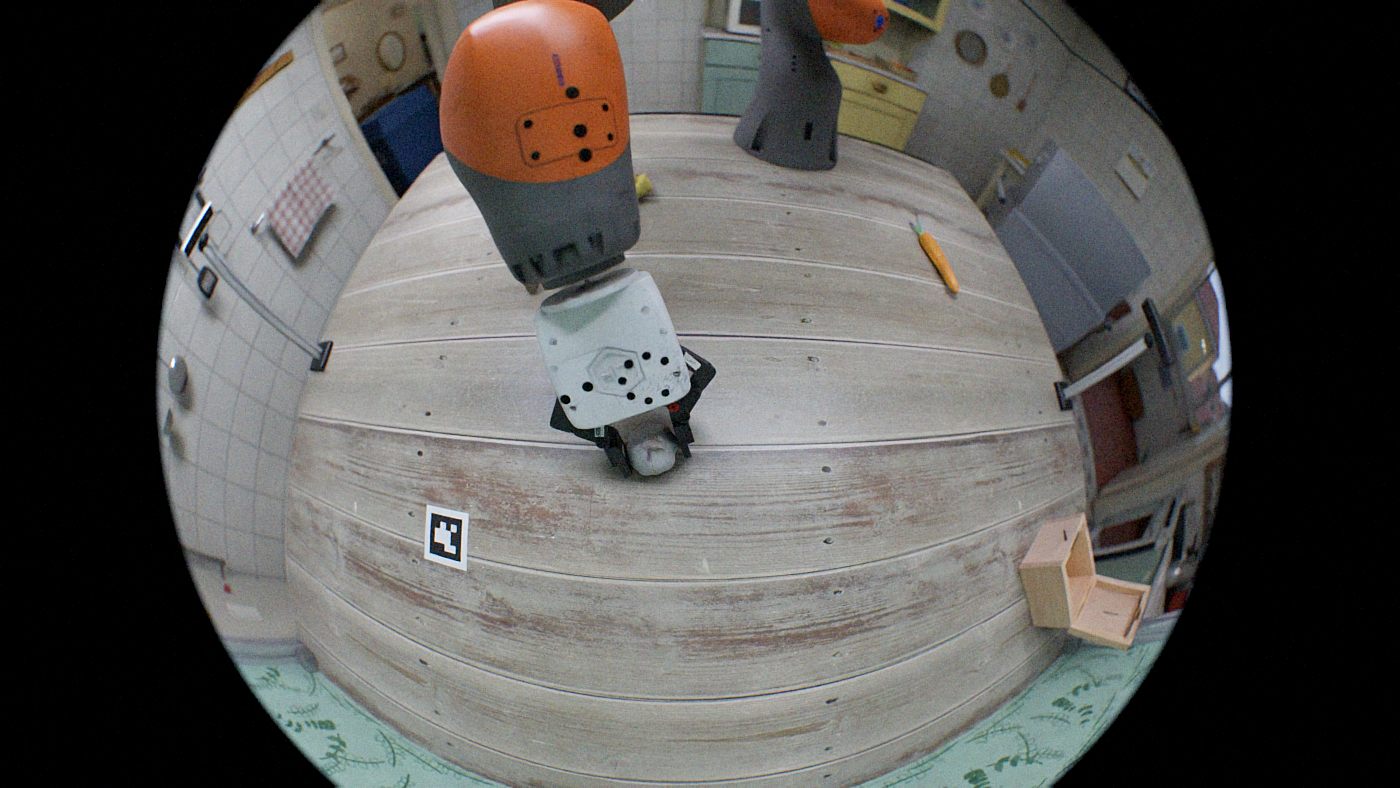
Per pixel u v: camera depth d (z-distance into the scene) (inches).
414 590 9.81
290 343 21.47
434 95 92.67
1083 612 5.95
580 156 5.68
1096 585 6.35
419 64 67.99
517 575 10.88
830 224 19.31
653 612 10.76
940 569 11.32
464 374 14.13
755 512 12.46
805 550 11.88
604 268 7.88
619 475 12.80
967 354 16.02
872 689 9.11
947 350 16.00
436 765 4.50
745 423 13.87
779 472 13.11
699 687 9.49
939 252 17.85
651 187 18.30
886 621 10.51
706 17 38.56
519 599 10.48
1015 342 16.90
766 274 17.10
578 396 9.35
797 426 13.90
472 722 7.31
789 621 10.71
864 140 26.69
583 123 5.31
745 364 14.93
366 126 35.40
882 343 15.82
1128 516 21.48
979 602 10.39
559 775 6.65
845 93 45.53
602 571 11.28
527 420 13.46
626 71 53.33
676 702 9.15
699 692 9.39
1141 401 43.16
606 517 12.13
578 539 11.71
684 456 11.92
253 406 14.24
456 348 14.67
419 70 70.84
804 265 17.57
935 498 12.70
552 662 9.50
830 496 12.76
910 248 19.24
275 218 12.32
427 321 15.29
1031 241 27.95
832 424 13.99
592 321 8.41
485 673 8.77
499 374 14.22
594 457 13.03
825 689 9.32
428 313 15.51
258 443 14.70
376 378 13.74
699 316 15.82
